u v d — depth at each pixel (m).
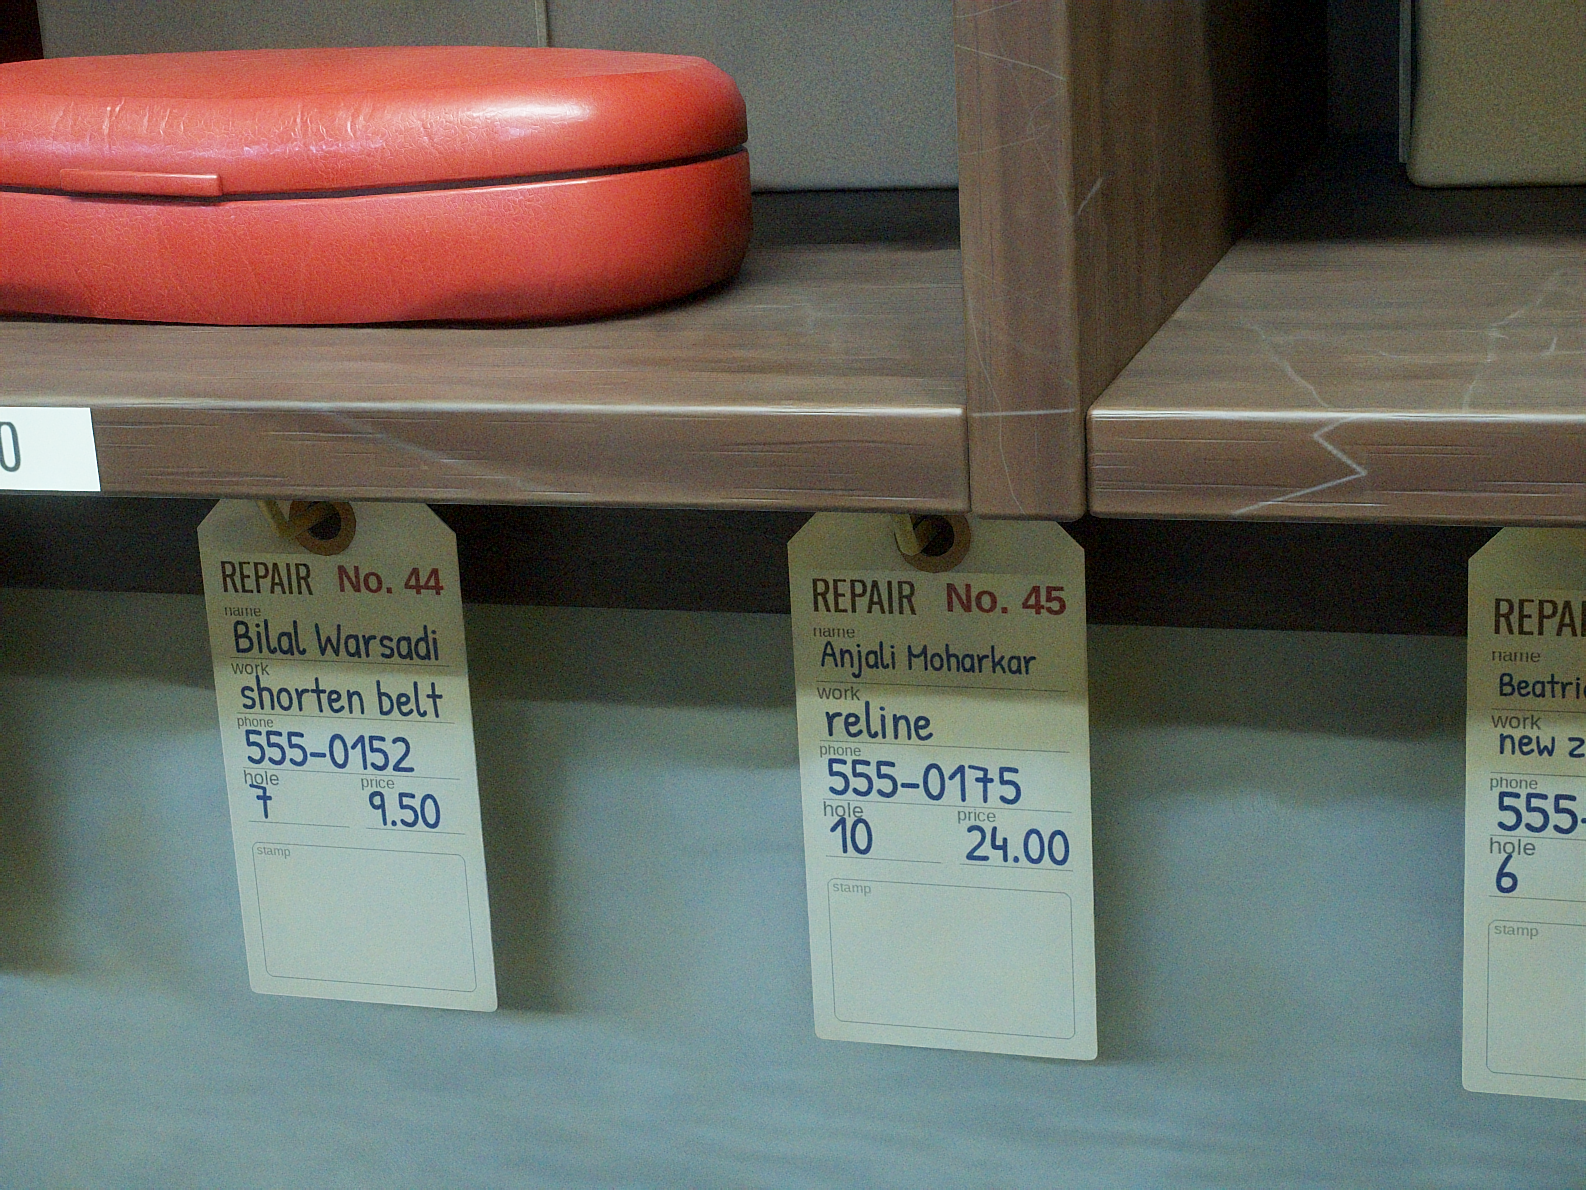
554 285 0.395
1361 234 0.440
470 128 0.390
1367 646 0.603
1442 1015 0.621
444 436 0.354
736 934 0.669
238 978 0.716
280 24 0.545
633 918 0.676
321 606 0.622
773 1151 0.683
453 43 0.535
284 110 0.403
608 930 0.679
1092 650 0.622
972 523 0.571
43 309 0.427
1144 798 0.628
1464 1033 0.570
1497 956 0.563
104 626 0.698
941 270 0.429
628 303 0.402
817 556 0.583
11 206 0.421
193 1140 0.735
